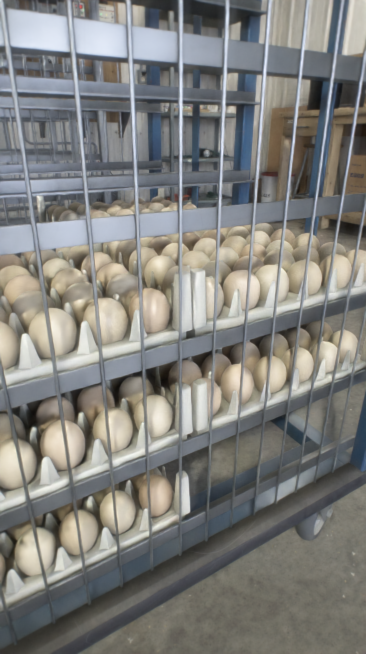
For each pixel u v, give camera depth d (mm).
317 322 647
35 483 396
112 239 329
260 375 532
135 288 442
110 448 402
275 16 3946
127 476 433
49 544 444
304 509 598
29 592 433
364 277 552
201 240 600
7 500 377
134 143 307
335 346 586
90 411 463
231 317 444
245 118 721
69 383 357
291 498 609
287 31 3924
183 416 450
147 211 855
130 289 439
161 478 516
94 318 378
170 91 634
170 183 690
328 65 374
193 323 418
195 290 404
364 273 548
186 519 515
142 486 513
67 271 462
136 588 487
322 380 565
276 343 589
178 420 456
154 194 1064
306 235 630
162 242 613
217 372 540
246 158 752
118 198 3549
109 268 483
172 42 298
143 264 548
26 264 560
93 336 384
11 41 250
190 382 518
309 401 552
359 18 3304
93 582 500
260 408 515
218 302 437
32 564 432
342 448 651
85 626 450
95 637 452
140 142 3746
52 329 354
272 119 4237
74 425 418
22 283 434
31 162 3352
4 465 379
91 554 465
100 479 415
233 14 654
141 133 3721
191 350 415
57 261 495
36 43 257
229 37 3808
